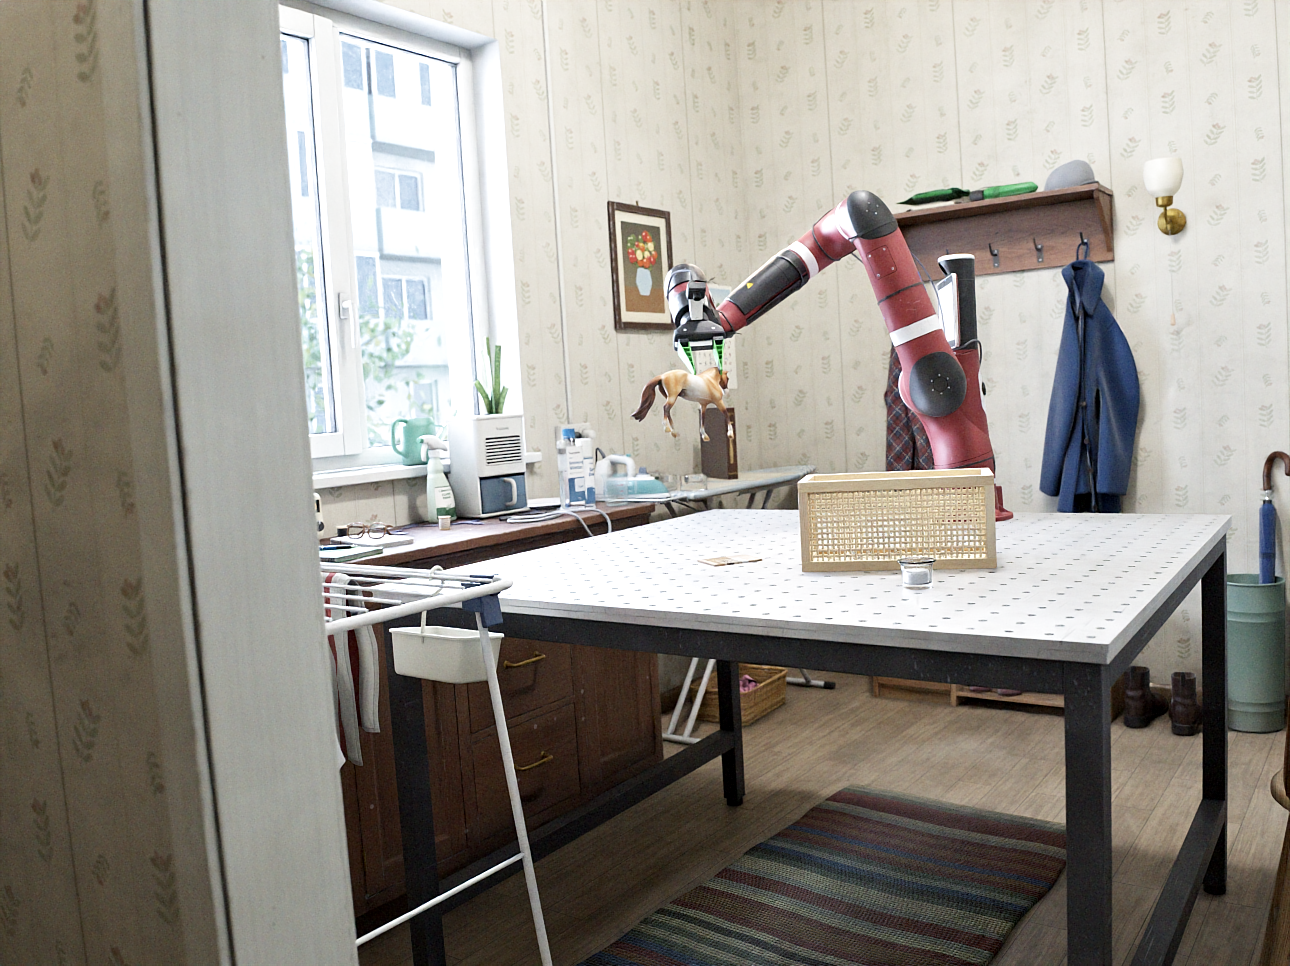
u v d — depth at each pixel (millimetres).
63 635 1077
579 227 3632
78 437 1016
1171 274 3507
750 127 4449
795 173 4347
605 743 3028
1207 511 3551
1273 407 3402
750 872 2582
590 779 2967
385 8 2989
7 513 1131
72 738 1089
